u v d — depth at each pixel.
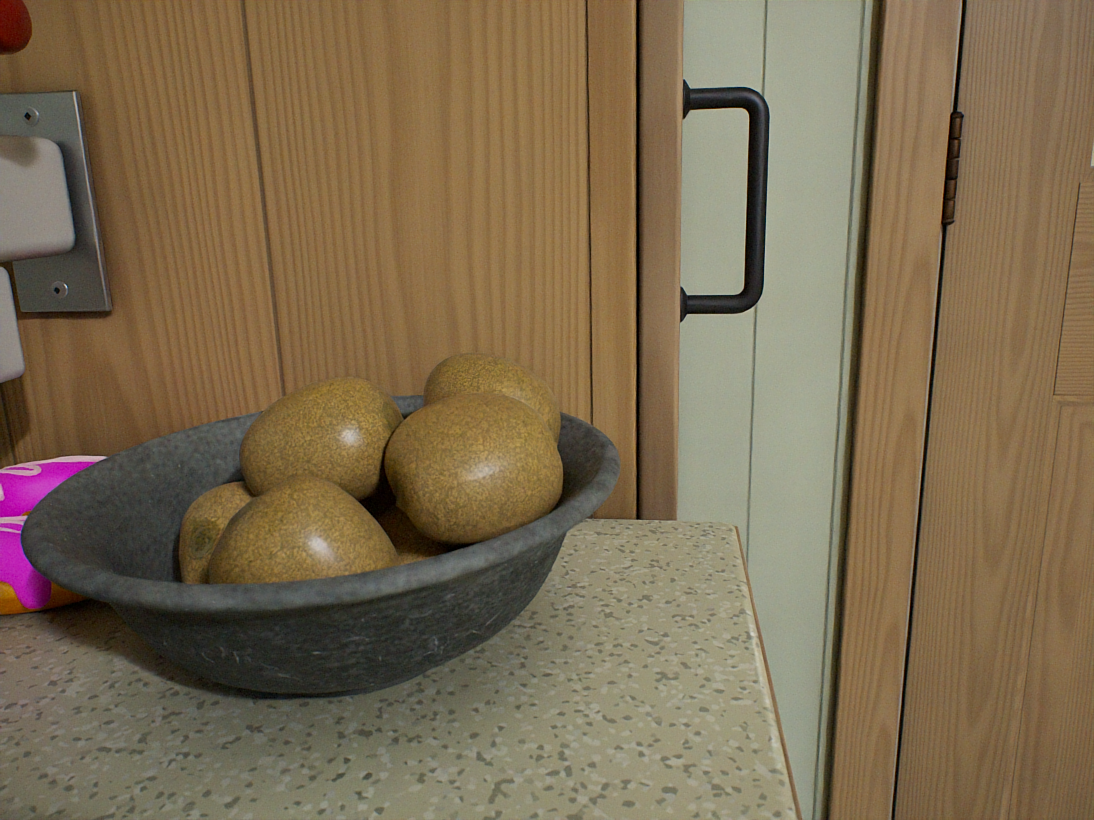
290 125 0.361
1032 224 0.779
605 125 0.345
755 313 0.831
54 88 0.369
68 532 0.239
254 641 0.209
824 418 0.847
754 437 0.860
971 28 0.745
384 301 0.375
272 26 0.352
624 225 0.354
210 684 0.261
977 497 0.848
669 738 0.231
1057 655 0.884
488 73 0.346
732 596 0.309
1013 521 0.849
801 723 0.934
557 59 0.341
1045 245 0.782
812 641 0.908
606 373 0.371
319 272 0.375
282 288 0.379
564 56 0.341
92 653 0.281
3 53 0.278
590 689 0.254
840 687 0.900
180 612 0.204
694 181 0.806
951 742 0.917
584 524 0.377
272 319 0.383
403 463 0.236
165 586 0.193
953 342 0.813
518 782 0.215
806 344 0.831
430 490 0.227
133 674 0.268
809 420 0.849
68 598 0.306
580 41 0.339
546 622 0.294
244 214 0.373
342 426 0.246
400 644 0.219
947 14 0.732
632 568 0.333
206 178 0.371
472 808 0.207
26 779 0.221
